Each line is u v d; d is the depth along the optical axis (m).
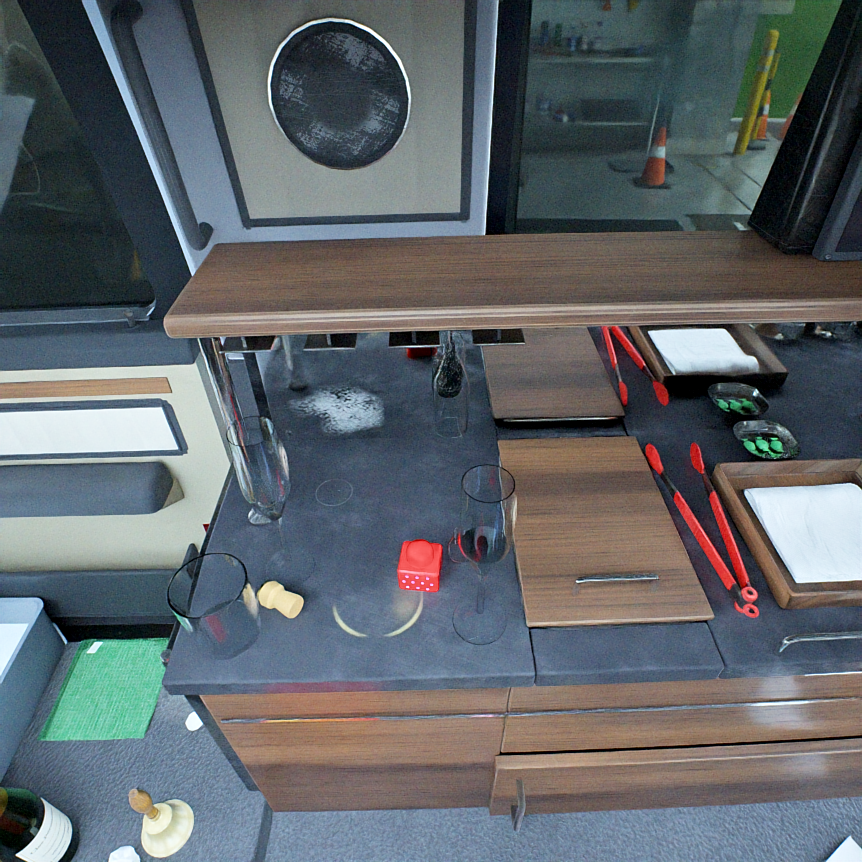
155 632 1.179
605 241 0.659
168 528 1.078
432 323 0.548
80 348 0.821
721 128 0.695
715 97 0.666
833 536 0.706
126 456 0.955
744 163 0.731
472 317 0.544
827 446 0.846
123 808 0.931
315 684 0.594
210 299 0.567
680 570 0.668
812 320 0.554
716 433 0.874
